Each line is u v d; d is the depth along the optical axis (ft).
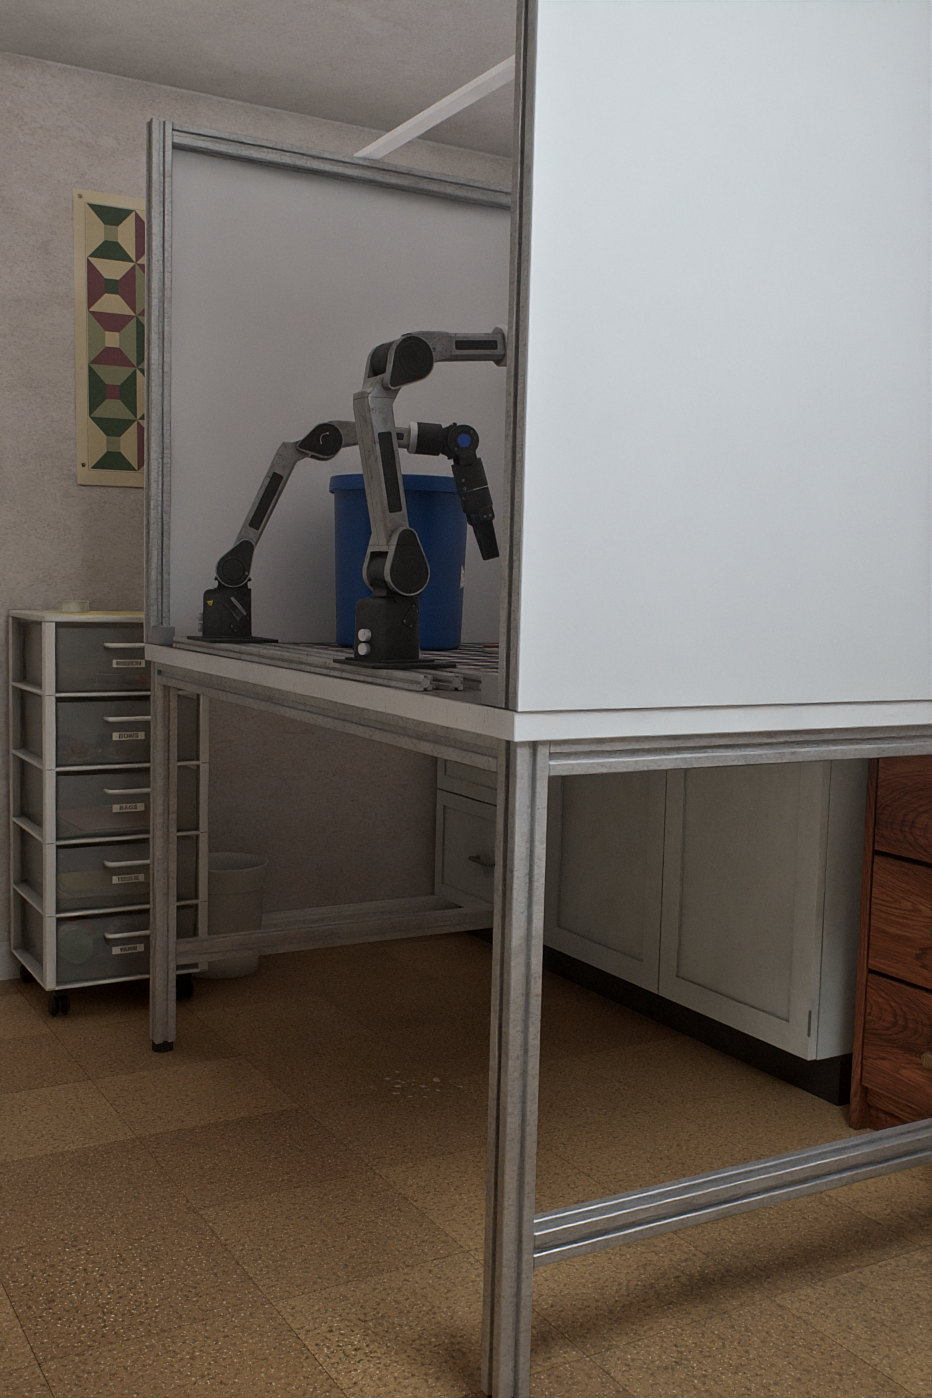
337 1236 6.617
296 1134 7.814
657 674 5.146
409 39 9.610
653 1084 8.739
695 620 5.211
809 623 5.498
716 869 9.007
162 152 8.608
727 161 5.084
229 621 7.983
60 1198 6.942
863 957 7.990
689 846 9.242
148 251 8.675
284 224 9.149
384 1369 5.513
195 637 8.043
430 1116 8.126
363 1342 5.705
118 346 10.634
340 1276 6.239
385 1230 6.690
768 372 5.274
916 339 5.643
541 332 4.759
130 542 10.835
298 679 6.643
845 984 8.379
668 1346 5.733
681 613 5.175
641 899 9.719
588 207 4.805
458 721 5.242
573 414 4.855
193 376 8.942
